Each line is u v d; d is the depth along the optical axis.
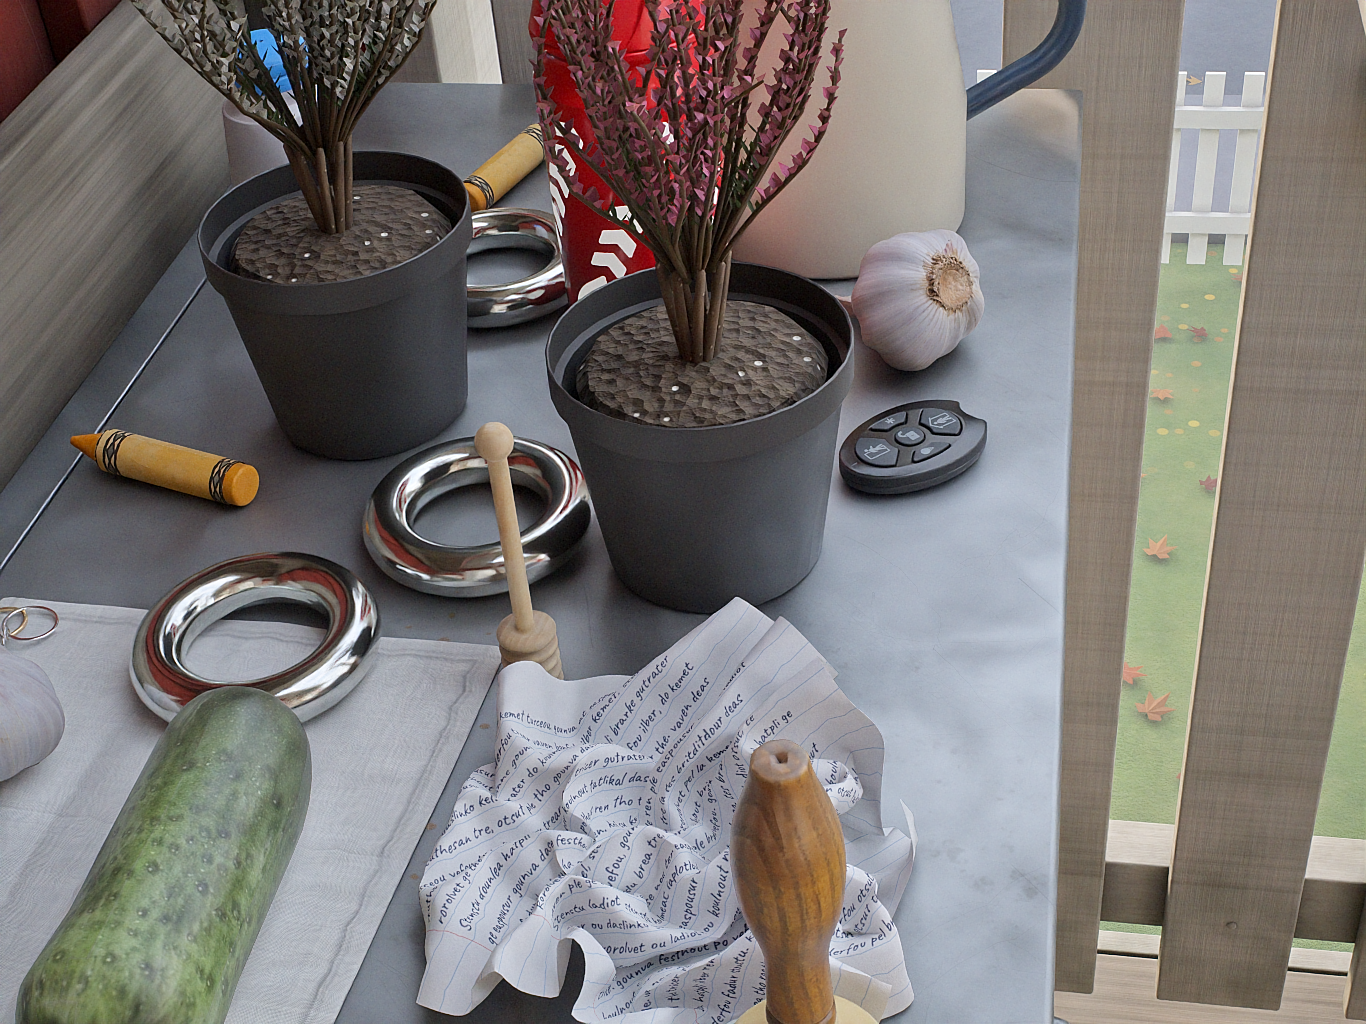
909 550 0.701
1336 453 1.153
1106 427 1.171
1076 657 1.291
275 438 0.788
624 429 0.620
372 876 0.592
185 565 0.725
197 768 0.565
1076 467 1.193
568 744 0.628
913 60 0.805
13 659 0.628
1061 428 0.753
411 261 0.712
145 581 0.719
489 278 0.878
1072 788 1.369
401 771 0.628
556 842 0.568
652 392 0.643
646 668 0.625
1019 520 0.710
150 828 0.545
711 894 0.552
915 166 0.826
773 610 0.680
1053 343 0.801
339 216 0.737
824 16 0.581
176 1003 0.509
